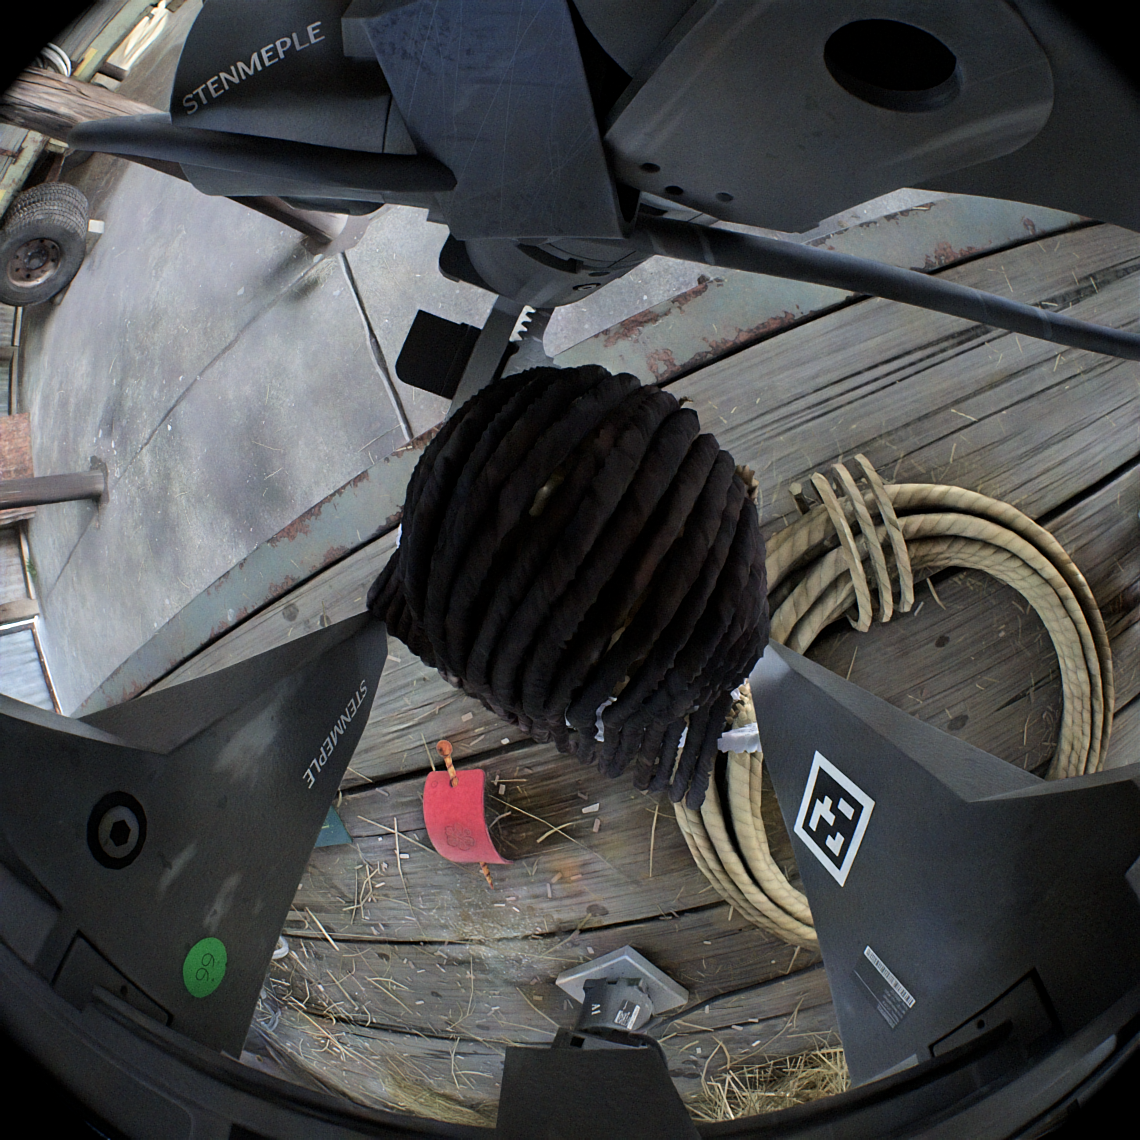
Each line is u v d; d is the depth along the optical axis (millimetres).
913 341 273
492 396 50
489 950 414
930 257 259
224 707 51
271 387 1477
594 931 383
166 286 1607
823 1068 316
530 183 57
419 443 365
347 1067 561
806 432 301
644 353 319
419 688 390
